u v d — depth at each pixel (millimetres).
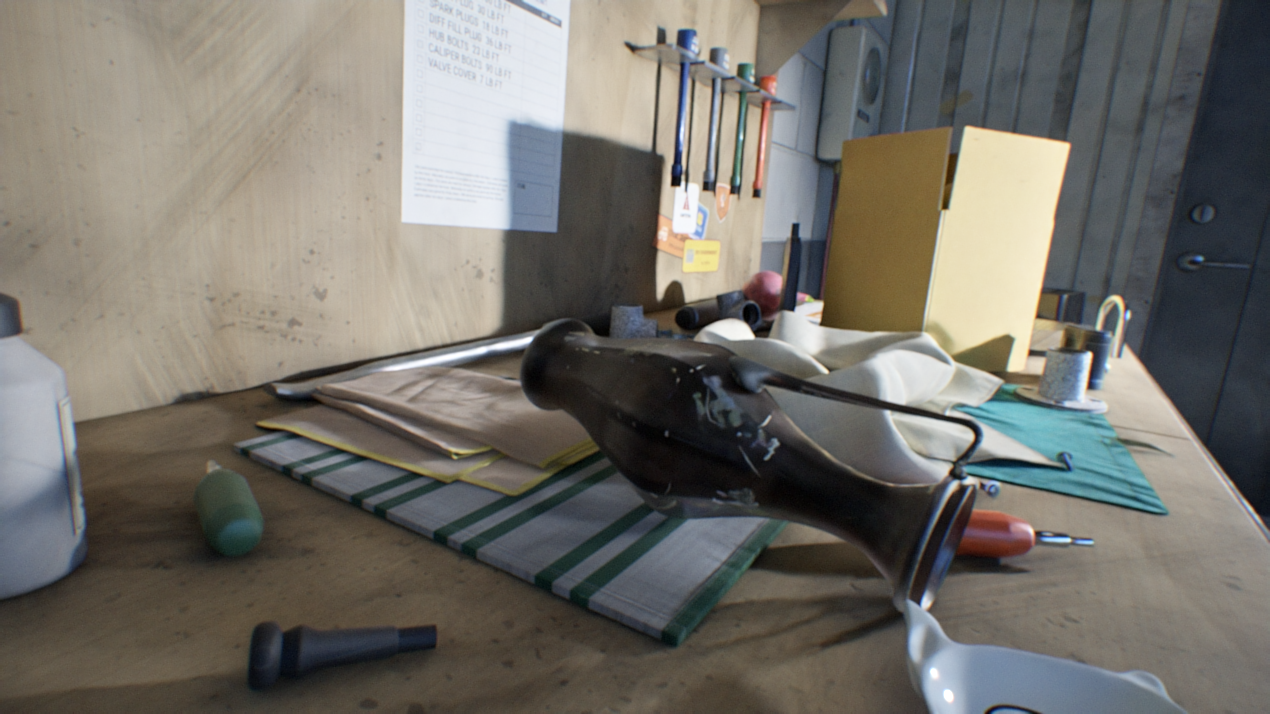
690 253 1045
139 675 197
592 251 818
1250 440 1919
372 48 519
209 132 430
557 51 702
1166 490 396
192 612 227
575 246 786
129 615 224
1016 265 679
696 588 253
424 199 585
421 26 553
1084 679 198
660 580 257
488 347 602
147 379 423
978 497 368
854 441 372
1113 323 1886
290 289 494
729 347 526
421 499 313
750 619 243
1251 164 1830
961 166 620
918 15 2029
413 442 379
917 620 217
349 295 538
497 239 672
